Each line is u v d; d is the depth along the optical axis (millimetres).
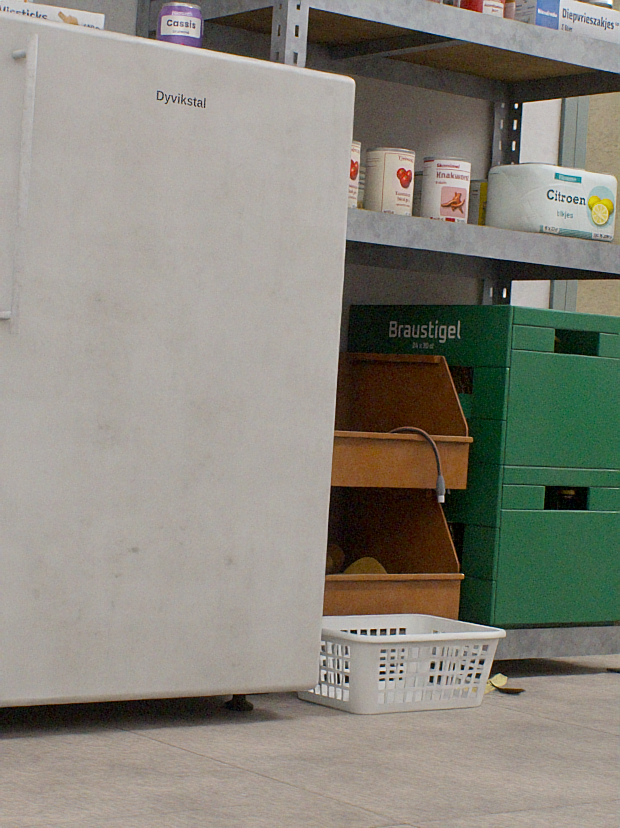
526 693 2905
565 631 3104
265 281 2461
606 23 3146
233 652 2457
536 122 3576
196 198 2392
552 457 3059
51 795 1991
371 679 2608
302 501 2513
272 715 2567
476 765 2302
